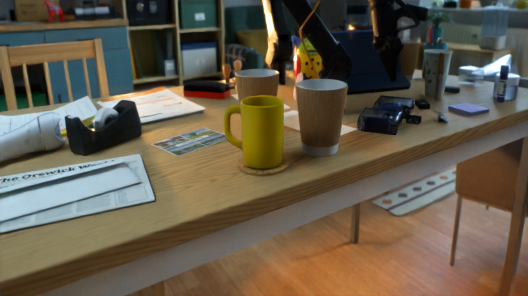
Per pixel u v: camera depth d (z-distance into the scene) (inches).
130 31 140.76
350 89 48.94
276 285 67.90
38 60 58.14
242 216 24.20
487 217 86.95
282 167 28.17
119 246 20.32
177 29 135.16
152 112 41.63
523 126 46.30
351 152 31.19
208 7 141.57
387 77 51.74
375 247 77.49
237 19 154.59
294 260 74.18
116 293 22.89
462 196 68.72
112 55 117.31
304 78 44.94
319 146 30.21
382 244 78.37
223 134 35.70
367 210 90.71
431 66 46.15
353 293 65.74
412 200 94.18
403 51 54.55
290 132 35.98
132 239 20.65
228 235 26.39
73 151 32.08
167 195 25.02
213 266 72.99
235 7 153.88
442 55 44.36
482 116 39.44
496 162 62.81
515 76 44.72
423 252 75.72
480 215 87.78
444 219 86.52
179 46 136.74
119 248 20.34
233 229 26.52
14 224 21.64
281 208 28.46
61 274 19.02
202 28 141.13
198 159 30.44
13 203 23.35
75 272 19.36
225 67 52.20
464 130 35.87
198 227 22.66
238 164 28.82
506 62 75.09
